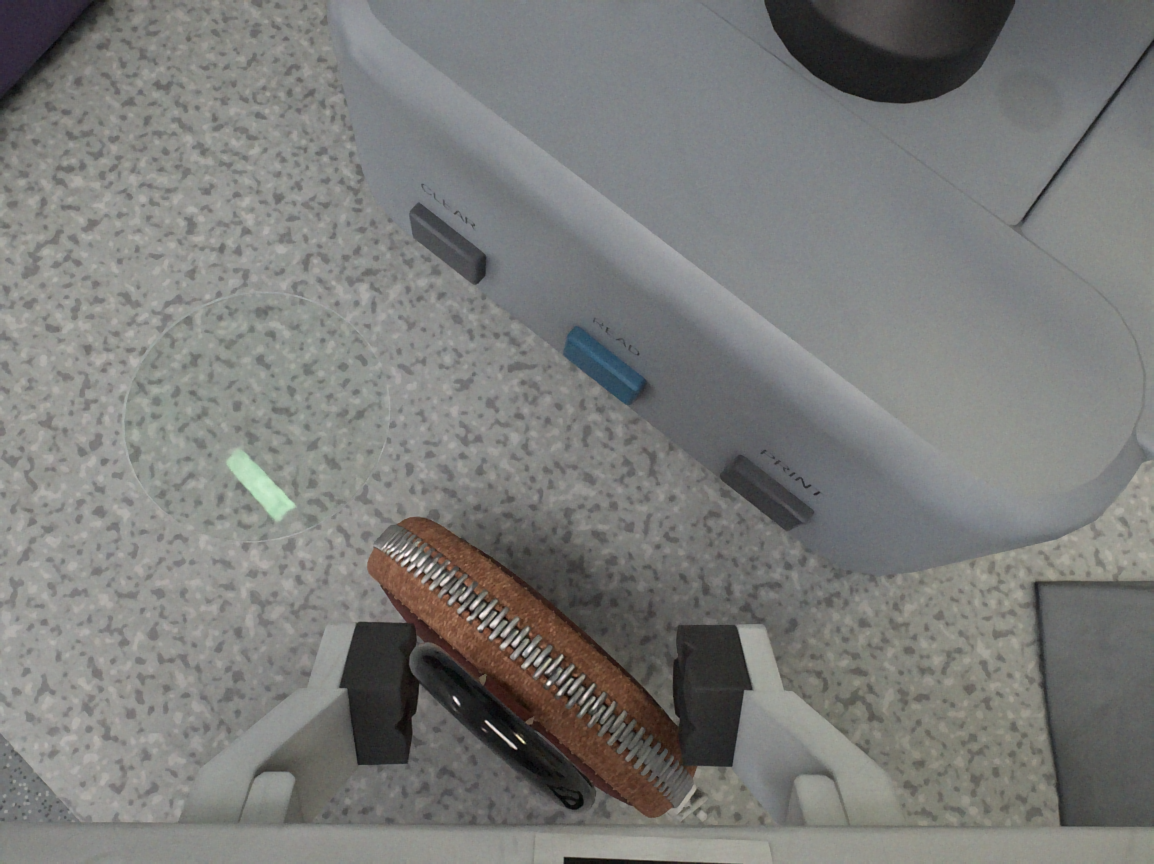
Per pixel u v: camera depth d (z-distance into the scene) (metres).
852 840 0.114
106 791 0.227
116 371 0.254
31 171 0.266
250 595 0.241
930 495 0.178
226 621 0.239
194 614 0.239
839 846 0.113
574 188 0.185
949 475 0.176
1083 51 0.203
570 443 0.259
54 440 0.247
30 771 1.042
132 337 0.256
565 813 0.234
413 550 0.168
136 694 0.233
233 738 0.232
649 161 0.187
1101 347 0.184
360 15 0.191
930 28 0.182
